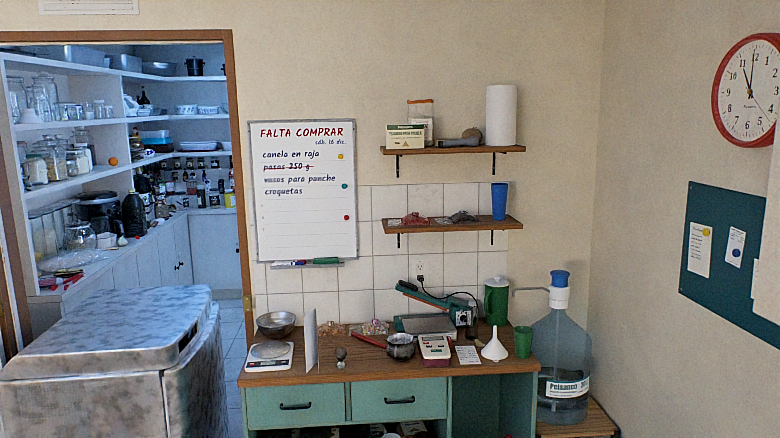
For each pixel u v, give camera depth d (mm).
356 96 2160
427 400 1969
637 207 1972
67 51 3291
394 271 2314
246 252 2247
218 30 2065
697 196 1620
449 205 2274
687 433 1717
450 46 2148
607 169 2191
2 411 1952
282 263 2215
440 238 2300
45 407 1966
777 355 1341
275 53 2103
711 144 1559
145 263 4007
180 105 4989
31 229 3402
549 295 2166
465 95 2191
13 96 3262
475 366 1948
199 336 2294
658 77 1812
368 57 2133
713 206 1550
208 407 2280
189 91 5294
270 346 2078
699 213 1613
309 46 2108
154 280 4177
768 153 1349
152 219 4674
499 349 2007
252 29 2079
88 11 2017
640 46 1916
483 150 2040
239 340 4338
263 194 2197
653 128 1852
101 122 3609
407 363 1979
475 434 2494
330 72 2133
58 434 1992
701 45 1588
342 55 2124
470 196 2274
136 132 4772
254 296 2294
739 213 1448
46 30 2025
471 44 2153
